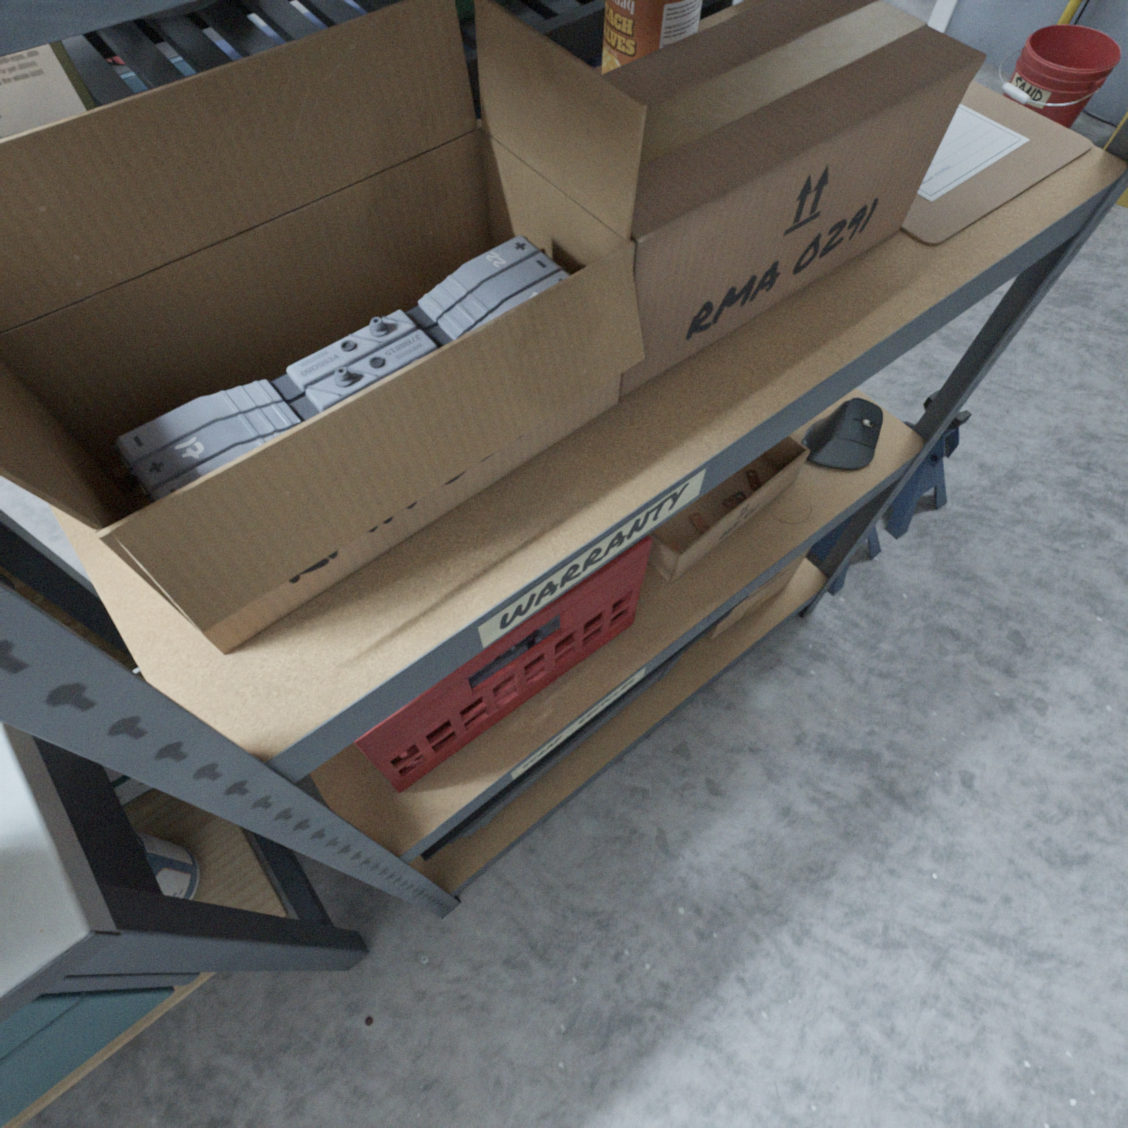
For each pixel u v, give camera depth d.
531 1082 1.083
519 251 0.447
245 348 0.465
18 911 0.400
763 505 0.945
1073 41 2.157
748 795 1.287
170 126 0.366
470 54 0.709
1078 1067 1.103
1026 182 0.656
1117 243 2.031
